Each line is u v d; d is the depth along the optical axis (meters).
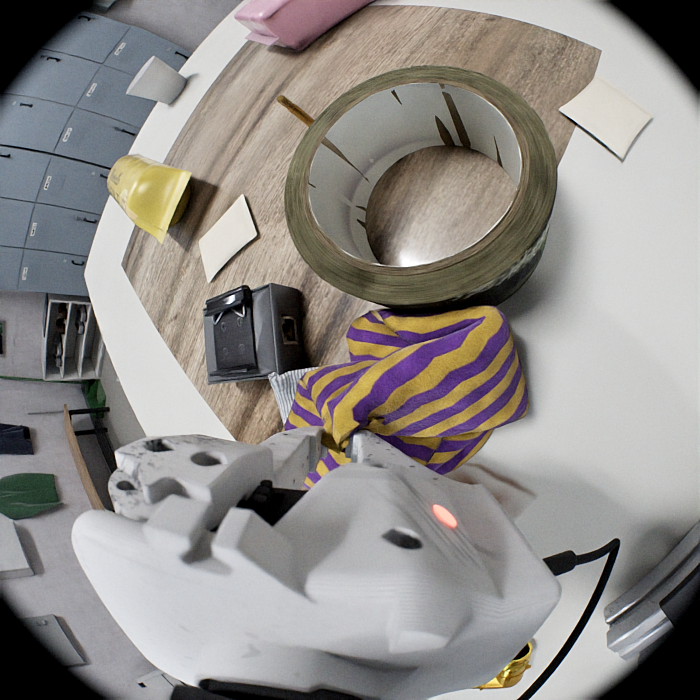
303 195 0.127
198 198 0.257
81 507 1.466
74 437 1.643
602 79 0.090
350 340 0.159
